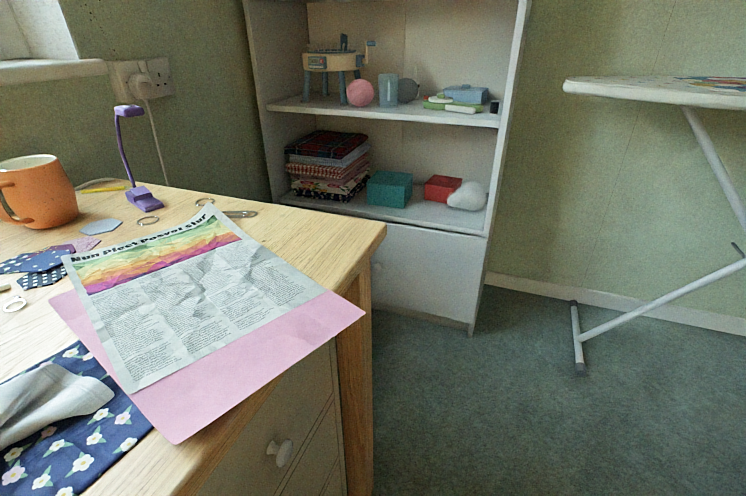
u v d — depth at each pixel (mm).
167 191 714
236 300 426
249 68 1273
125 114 526
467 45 1272
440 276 1307
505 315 1520
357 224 590
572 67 1223
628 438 1065
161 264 492
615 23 1134
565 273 1559
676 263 1388
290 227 583
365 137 1502
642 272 1447
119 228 584
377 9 1319
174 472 263
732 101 808
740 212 1072
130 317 402
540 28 1205
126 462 269
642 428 1091
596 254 1477
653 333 1426
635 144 1260
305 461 611
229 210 638
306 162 1384
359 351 660
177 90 1028
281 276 466
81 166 835
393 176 1380
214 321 396
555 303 1583
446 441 1061
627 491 944
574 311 1495
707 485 955
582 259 1506
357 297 601
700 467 994
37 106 741
